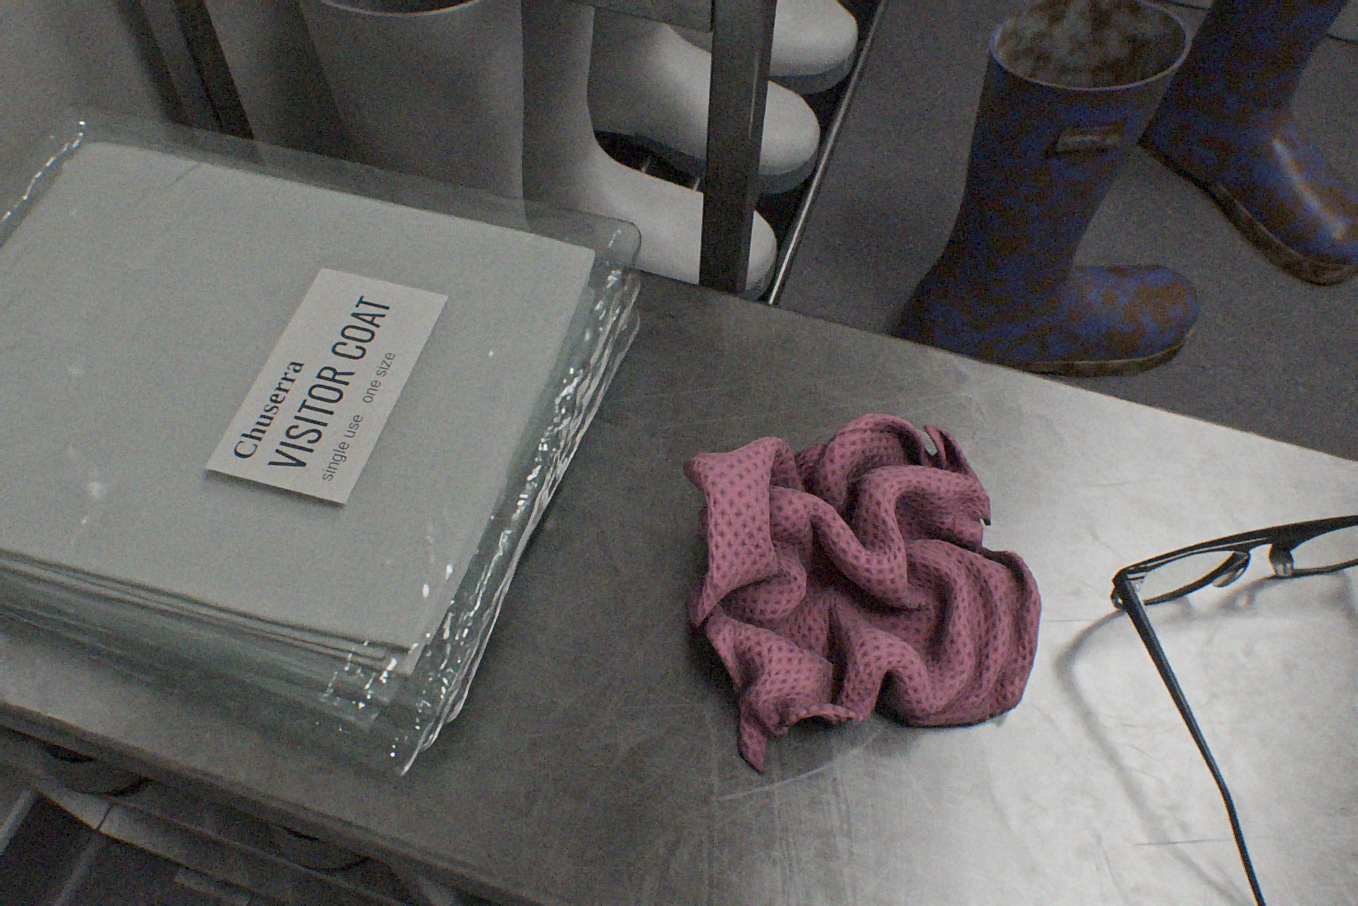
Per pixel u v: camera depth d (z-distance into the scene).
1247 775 0.462
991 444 0.546
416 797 0.450
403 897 0.634
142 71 0.709
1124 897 0.436
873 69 1.375
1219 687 0.482
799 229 1.056
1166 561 0.459
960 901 0.434
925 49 1.397
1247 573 0.511
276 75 0.847
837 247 1.219
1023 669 0.464
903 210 1.251
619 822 0.447
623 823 0.446
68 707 0.467
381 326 0.501
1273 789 0.459
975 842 0.445
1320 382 1.136
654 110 1.057
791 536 0.478
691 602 0.471
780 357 0.571
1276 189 1.192
